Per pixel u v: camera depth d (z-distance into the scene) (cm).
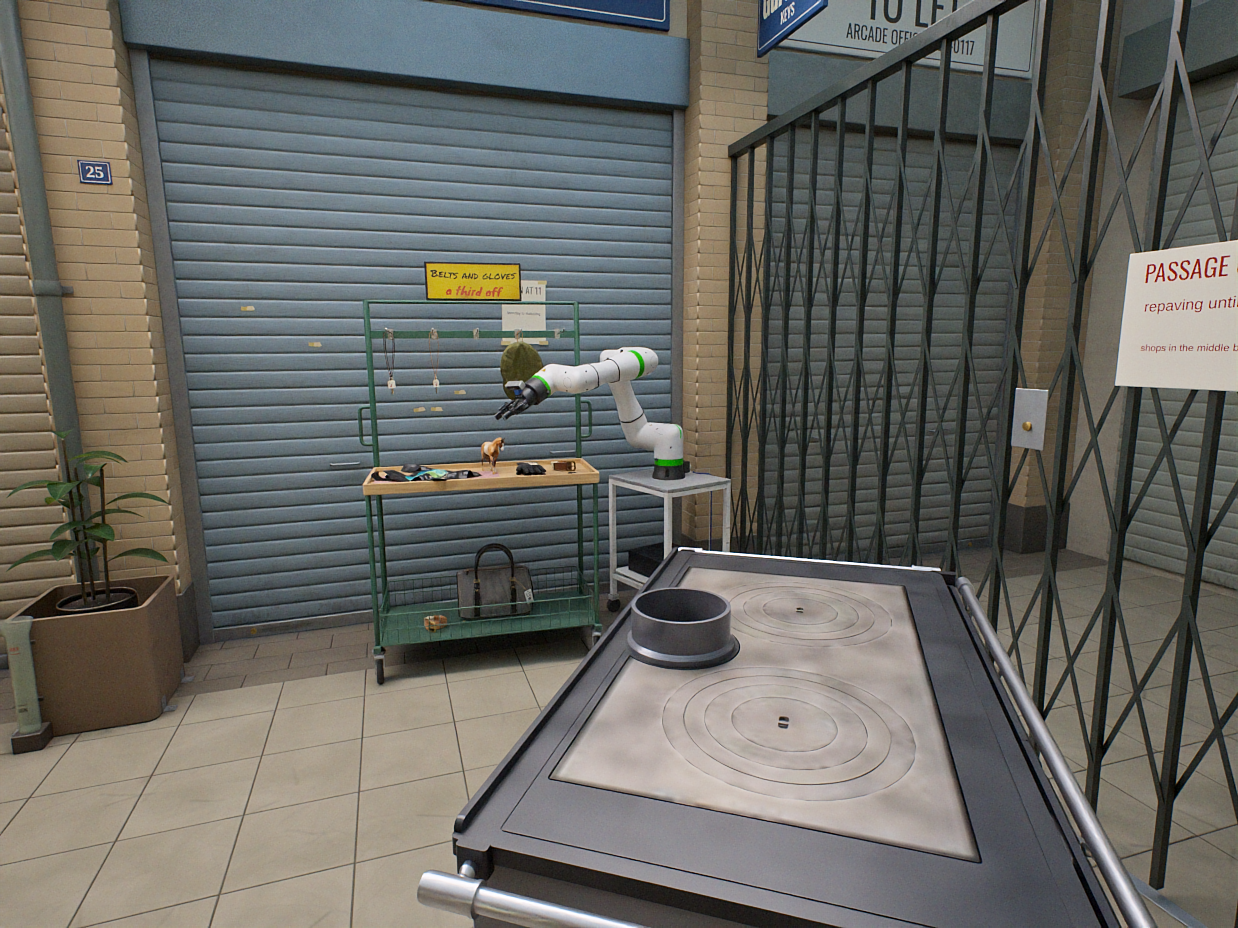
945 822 66.7
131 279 270.1
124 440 277.4
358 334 316.6
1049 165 180.3
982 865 61.3
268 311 303.6
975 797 70.3
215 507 308.8
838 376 399.7
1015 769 74.9
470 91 317.0
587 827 66.2
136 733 242.8
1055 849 63.2
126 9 267.2
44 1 250.3
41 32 251.2
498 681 276.2
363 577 333.3
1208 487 151.3
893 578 135.4
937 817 67.4
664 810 68.5
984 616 118.6
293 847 186.4
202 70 283.6
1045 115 405.9
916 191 396.9
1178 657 158.3
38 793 211.4
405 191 313.5
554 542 360.8
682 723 84.1
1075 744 231.2
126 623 242.8
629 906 61.4
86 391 271.1
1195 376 150.7
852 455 263.3
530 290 336.9
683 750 78.5
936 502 435.6
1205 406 366.2
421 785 211.6
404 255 317.3
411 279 319.8
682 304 360.7
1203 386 149.4
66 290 263.9
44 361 265.6
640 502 372.5
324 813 199.6
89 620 239.2
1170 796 163.1
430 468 296.8
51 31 252.0
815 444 401.6
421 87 310.5
